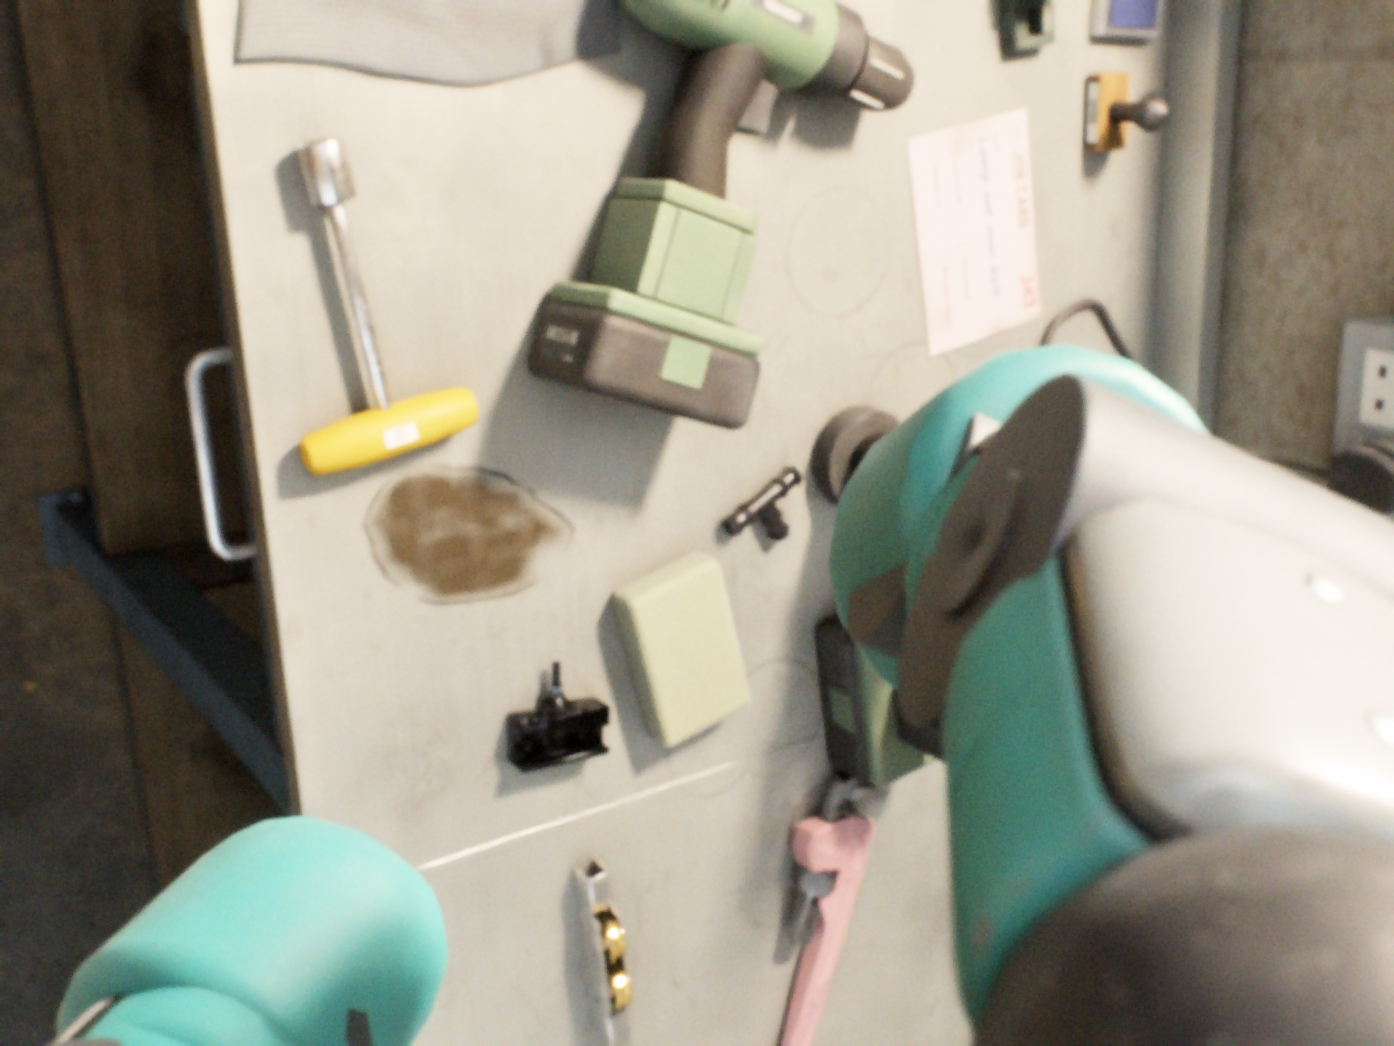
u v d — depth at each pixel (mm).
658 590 946
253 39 757
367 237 817
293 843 140
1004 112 1046
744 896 1084
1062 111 1075
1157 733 62
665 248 846
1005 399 110
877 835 1145
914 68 994
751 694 1043
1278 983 51
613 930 985
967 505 97
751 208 949
